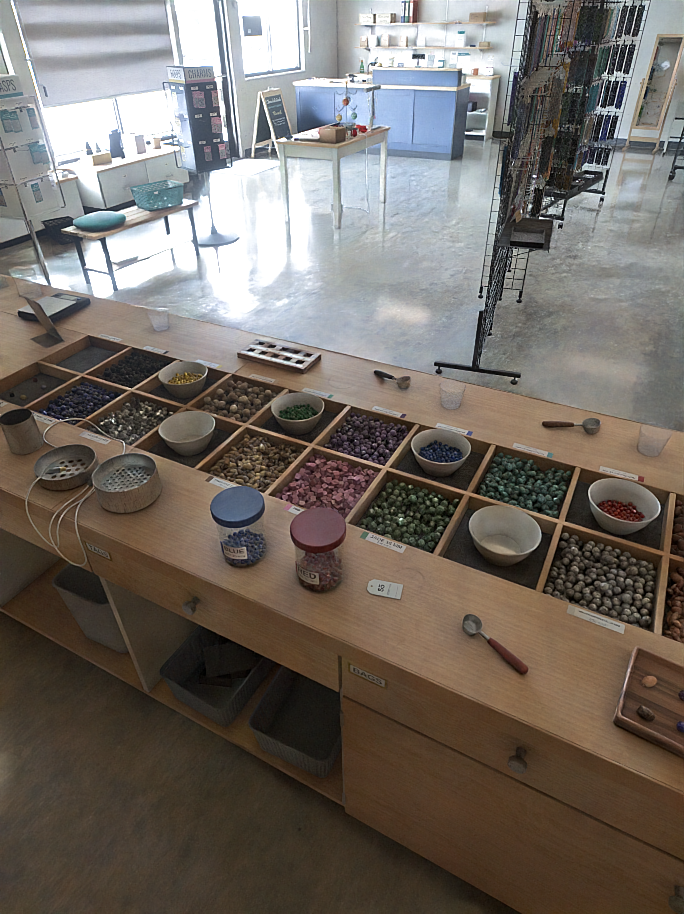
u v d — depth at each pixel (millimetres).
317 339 3867
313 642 1004
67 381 1743
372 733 1161
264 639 1165
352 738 1215
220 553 1122
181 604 1259
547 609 1004
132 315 2029
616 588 1053
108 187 6297
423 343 3794
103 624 1741
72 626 1926
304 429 1474
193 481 1297
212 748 1716
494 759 1004
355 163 8406
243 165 8394
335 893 1428
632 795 877
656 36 8264
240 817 1567
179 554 1121
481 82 9193
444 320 4071
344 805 1486
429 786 1169
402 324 4031
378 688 1059
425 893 1424
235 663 1656
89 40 6252
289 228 5895
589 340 3787
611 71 5888
